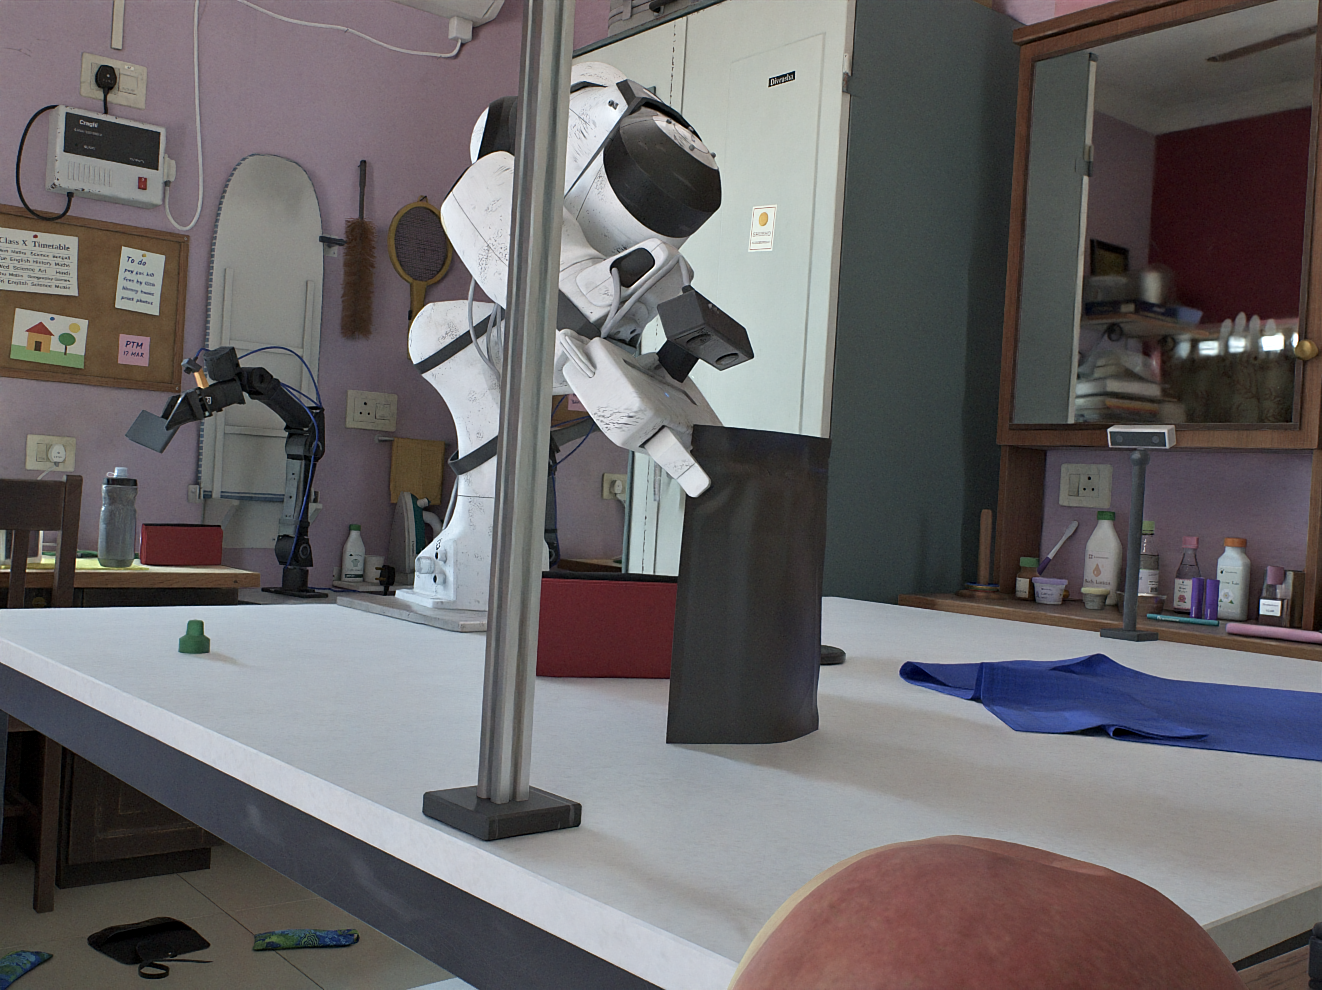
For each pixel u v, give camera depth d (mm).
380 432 3845
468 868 623
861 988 158
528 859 607
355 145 3757
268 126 3593
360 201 3730
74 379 3289
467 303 1625
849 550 2503
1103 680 1380
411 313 3864
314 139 3678
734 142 2658
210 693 992
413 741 859
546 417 668
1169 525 2501
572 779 776
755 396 2578
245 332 3525
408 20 3845
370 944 2540
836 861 634
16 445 3226
